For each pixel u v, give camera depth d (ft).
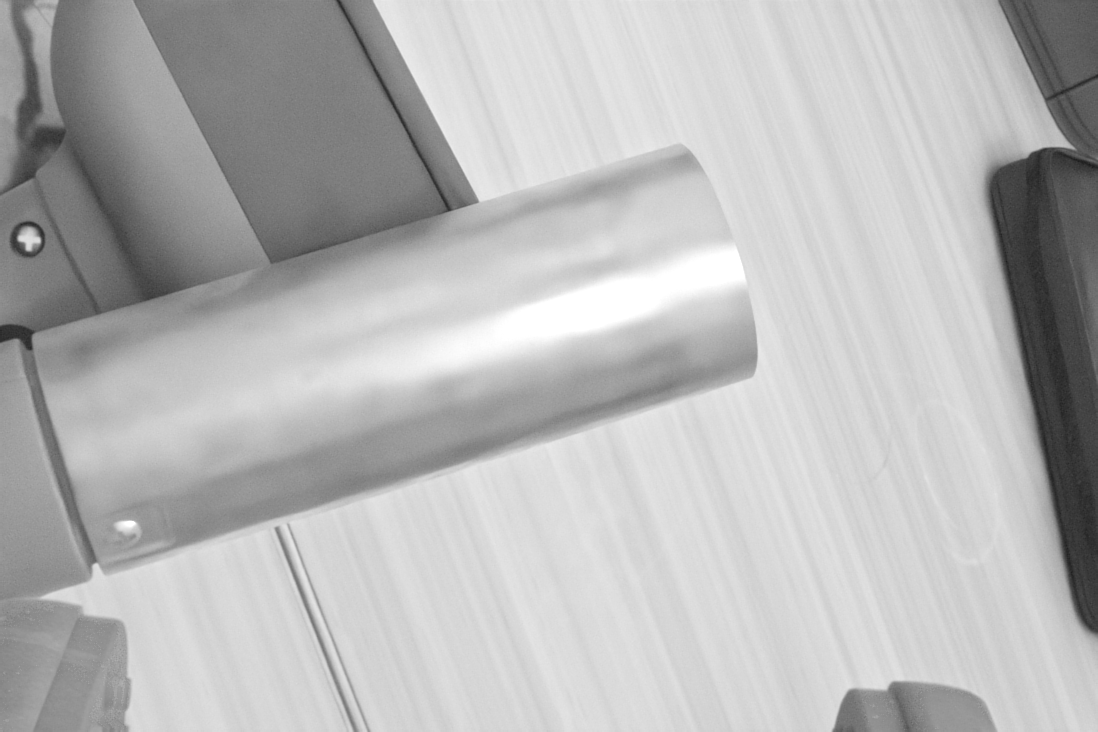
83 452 1.054
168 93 1.196
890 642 2.816
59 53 1.211
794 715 2.612
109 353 1.077
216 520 1.080
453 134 2.518
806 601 2.711
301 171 1.203
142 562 1.090
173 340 1.080
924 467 3.023
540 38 2.703
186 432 1.063
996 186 3.412
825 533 2.792
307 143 1.204
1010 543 3.127
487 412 1.096
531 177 2.597
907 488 2.972
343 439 1.079
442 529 2.280
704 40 2.976
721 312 1.112
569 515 2.437
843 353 2.968
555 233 1.112
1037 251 3.339
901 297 3.131
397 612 2.189
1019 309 3.346
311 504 1.097
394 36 2.499
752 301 2.849
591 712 2.348
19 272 1.246
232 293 1.102
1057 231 3.336
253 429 1.069
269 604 2.067
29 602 0.598
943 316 3.202
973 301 3.283
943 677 2.881
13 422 1.055
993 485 3.146
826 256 3.019
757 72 3.048
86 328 1.095
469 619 2.261
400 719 2.138
